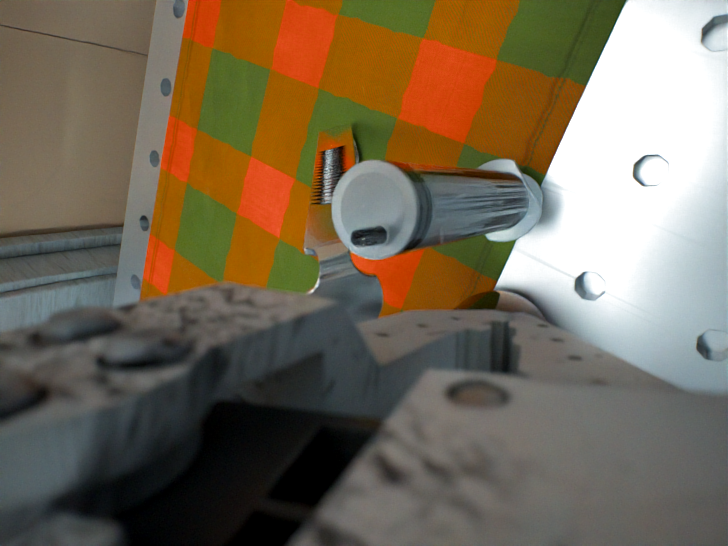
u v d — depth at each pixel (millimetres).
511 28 215
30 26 393
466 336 80
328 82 271
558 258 219
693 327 195
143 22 463
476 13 222
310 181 289
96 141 480
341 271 131
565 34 204
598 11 196
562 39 205
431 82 239
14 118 414
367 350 53
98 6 426
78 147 469
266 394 52
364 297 133
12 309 415
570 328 221
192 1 321
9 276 420
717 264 187
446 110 237
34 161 443
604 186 205
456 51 230
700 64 181
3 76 394
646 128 194
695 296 193
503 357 89
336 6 262
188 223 356
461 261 244
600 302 212
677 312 197
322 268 131
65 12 408
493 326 88
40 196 461
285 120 292
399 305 268
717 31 186
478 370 80
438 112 239
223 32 310
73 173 476
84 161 479
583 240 213
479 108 228
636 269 203
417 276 259
